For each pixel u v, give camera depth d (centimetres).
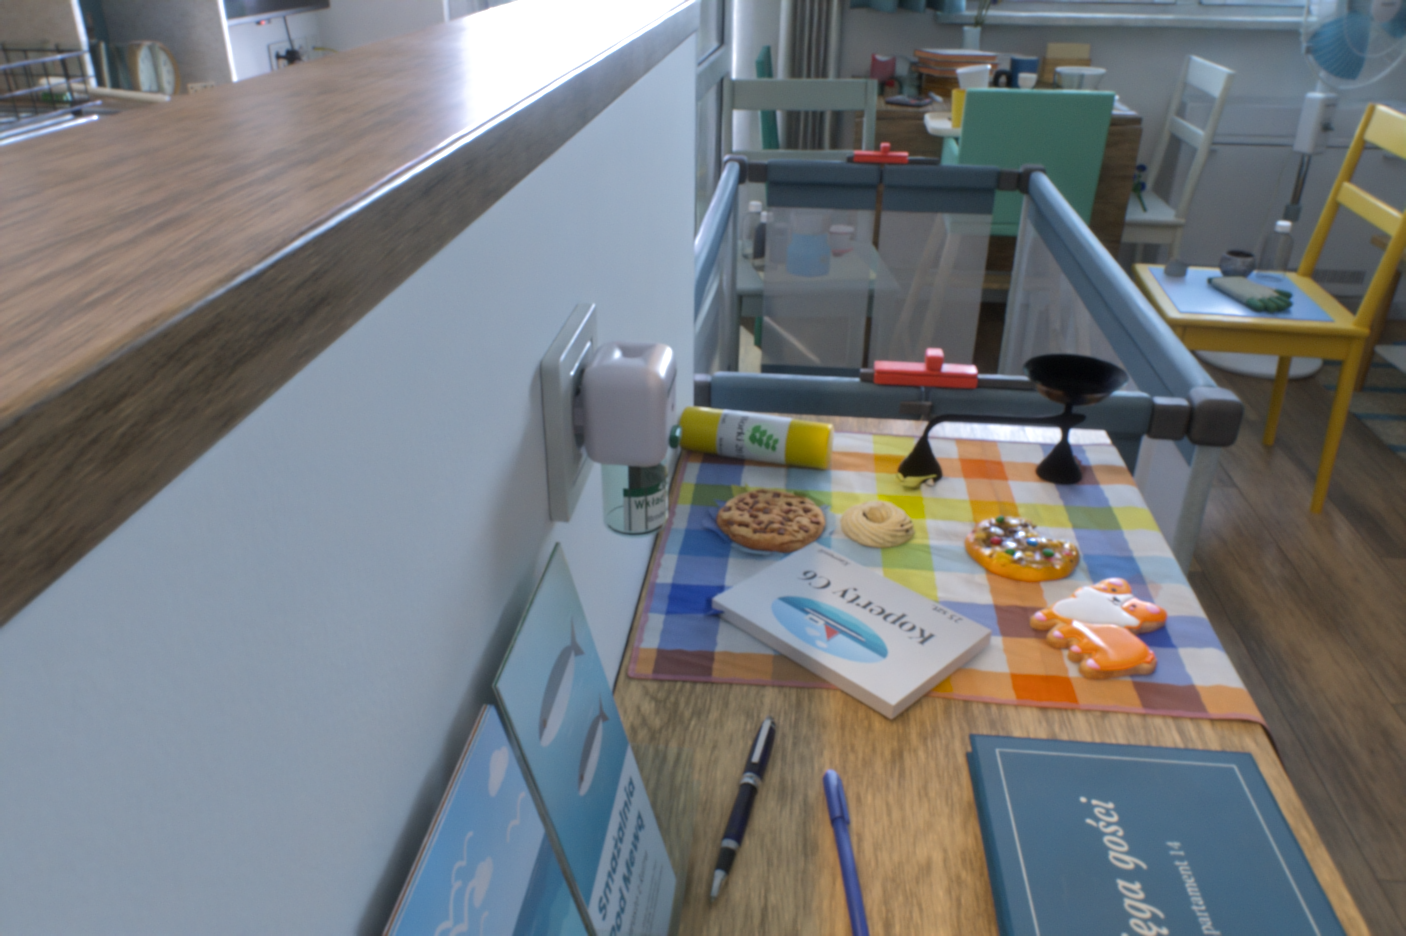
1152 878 54.5
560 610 45.3
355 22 357.7
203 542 20.7
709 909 54.6
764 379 117.2
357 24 357.9
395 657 31.2
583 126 51.2
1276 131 324.2
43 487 15.9
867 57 345.5
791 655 72.5
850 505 91.9
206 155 30.8
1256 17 324.4
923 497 93.2
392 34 358.2
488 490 39.6
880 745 65.5
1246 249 340.0
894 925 53.8
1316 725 180.5
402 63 49.6
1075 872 54.8
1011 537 85.8
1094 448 101.7
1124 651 72.4
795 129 350.6
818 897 55.3
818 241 229.1
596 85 53.4
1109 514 90.8
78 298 19.4
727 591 77.8
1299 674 192.7
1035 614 76.5
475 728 36.0
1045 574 81.3
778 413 118.3
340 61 50.0
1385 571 223.5
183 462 19.5
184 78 256.2
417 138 33.4
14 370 16.4
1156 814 58.4
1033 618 76.1
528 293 43.6
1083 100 228.2
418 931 29.9
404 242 29.5
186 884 20.8
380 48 54.9
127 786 18.7
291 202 25.9
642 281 73.1
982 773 61.0
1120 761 62.0
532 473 45.9
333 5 355.9
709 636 75.0
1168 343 128.4
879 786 62.4
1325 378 316.4
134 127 34.5
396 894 32.4
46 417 15.9
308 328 24.1
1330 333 224.9
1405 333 352.6
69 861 17.3
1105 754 62.5
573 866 42.2
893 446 102.1
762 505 88.6
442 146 32.5
